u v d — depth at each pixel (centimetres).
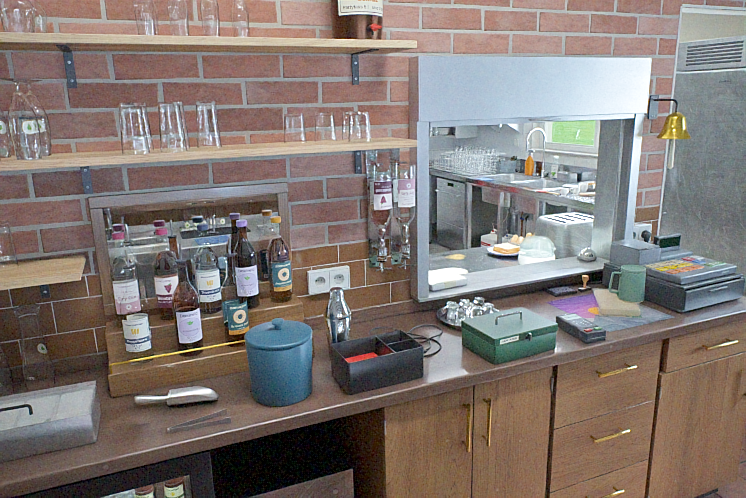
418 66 192.0
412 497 173.5
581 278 250.2
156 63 167.6
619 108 229.8
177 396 152.5
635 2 230.5
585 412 195.2
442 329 203.0
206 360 169.0
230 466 174.5
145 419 149.2
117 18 161.2
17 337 169.2
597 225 261.1
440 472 175.7
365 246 207.4
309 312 204.5
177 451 138.7
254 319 183.7
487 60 201.5
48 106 159.3
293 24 180.3
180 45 151.0
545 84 213.3
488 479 184.3
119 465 133.9
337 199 199.5
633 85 229.9
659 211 262.1
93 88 162.7
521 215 623.5
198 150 160.7
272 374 150.8
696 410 219.3
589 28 225.0
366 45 168.4
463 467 178.9
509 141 636.5
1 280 146.1
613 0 226.3
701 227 353.3
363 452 183.9
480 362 176.9
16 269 155.9
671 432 216.3
